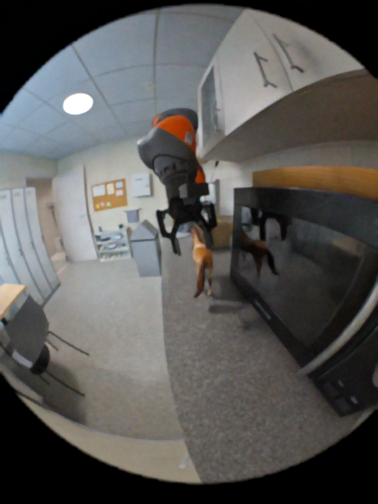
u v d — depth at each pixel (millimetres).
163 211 272
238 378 144
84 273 1906
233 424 65
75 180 1746
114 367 634
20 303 447
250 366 162
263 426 50
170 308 309
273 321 212
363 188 71
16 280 475
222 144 546
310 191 123
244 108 281
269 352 181
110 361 675
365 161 151
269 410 75
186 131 243
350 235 81
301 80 77
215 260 544
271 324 217
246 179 886
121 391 454
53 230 2642
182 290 376
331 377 61
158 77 589
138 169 2255
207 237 298
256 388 120
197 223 310
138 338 972
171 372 157
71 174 1658
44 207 2118
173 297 348
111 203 2312
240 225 312
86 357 613
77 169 1679
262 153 625
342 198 83
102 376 514
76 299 1269
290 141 383
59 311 967
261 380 132
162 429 241
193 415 84
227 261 533
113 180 2157
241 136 433
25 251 720
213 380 145
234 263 367
